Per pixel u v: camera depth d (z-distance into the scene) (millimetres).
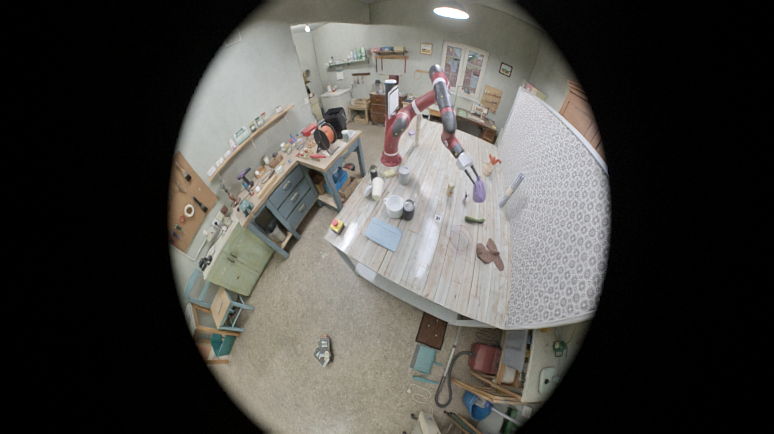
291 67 1225
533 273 500
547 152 535
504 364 605
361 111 3826
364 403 895
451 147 777
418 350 1184
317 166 1323
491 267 737
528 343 653
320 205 2130
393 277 744
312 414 756
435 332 1267
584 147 247
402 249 827
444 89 648
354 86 3221
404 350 1197
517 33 992
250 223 1072
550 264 400
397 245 828
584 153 251
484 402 673
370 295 1507
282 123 1497
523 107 850
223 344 796
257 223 1565
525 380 397
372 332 1299
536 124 655
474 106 2174
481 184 716
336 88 3357
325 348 1100
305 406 793
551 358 392
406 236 870
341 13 1320
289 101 1451
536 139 658
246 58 673
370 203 1008
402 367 1104
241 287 1200
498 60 1537
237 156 1058
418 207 983
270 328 1203
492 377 844
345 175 2076
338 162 1505
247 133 1015
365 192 965
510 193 844
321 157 1301
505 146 1224
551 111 471
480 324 748
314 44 2536
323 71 3164
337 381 1003
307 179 1716
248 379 776
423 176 1146
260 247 1455
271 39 789
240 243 1153
